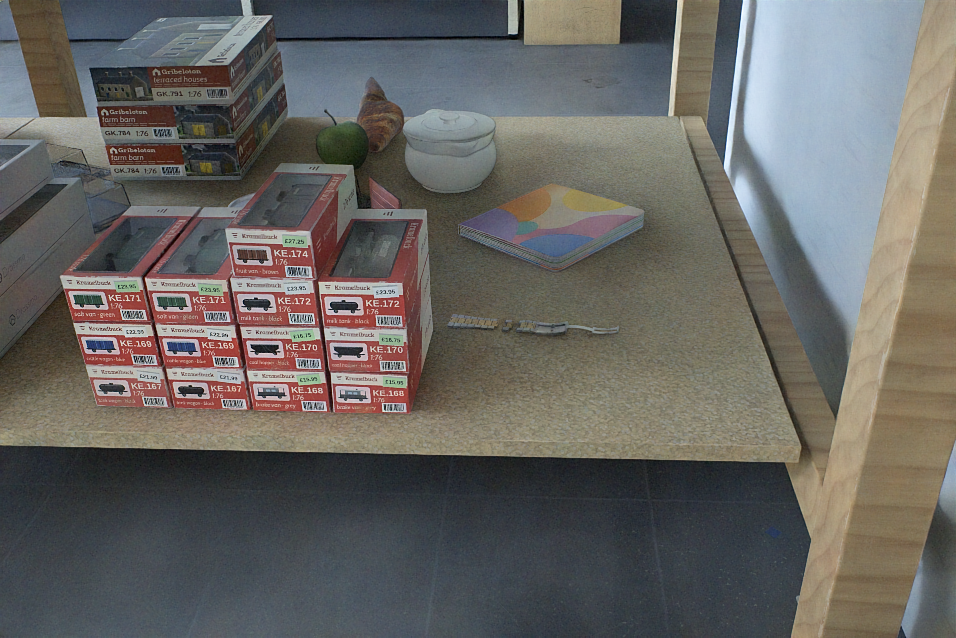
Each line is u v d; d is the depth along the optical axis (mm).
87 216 1111
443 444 806
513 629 872
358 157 1321
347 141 1302
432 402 850
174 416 840
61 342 956
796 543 960
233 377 826
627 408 835
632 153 1394
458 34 2816
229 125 1293
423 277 881
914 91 553
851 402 659
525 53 2676
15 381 895
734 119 1650
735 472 1059
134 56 1302
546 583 920
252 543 978
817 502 777
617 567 937
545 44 2755
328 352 805
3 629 885
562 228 1122
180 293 786
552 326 956
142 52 1321
